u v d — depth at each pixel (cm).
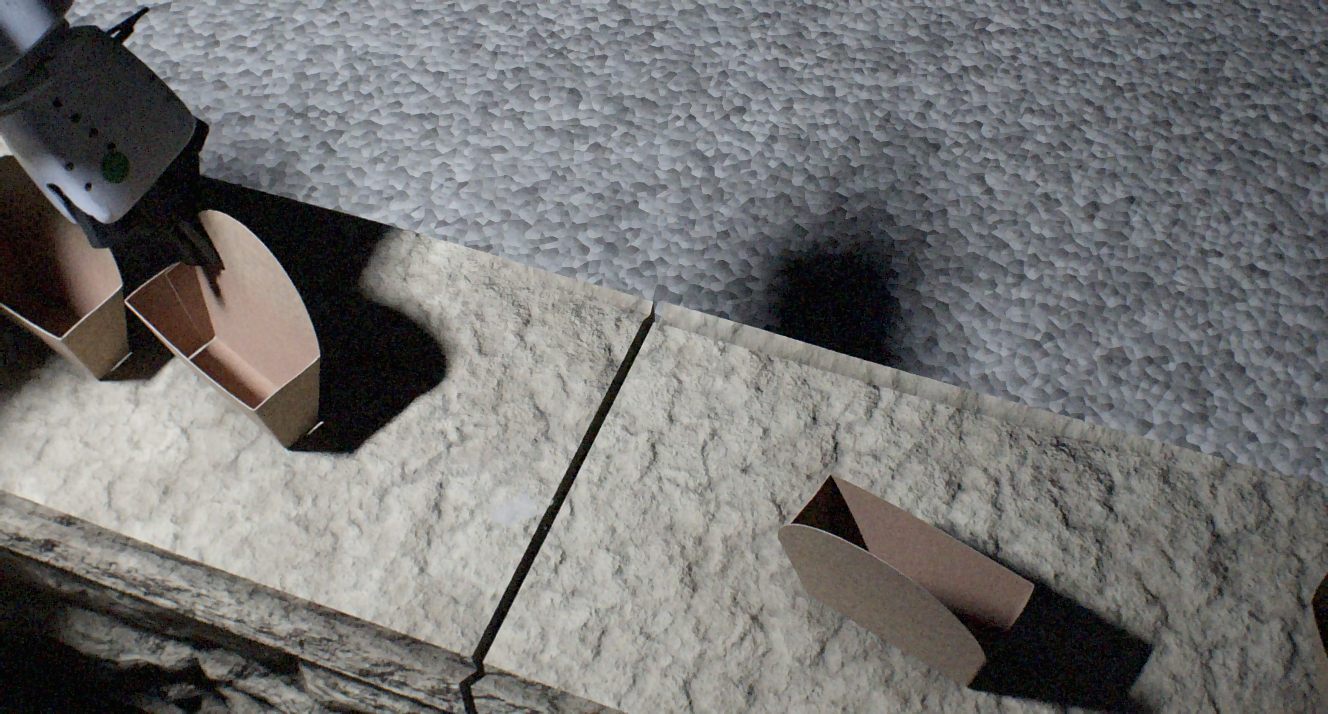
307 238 133.1
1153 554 111.4
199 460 120.4
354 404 122.8
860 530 109.2
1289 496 113.6
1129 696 105.3
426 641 110.4
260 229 134.0
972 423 118.8
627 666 108.6
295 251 132.4
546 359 124.4
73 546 116.5
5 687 156.0
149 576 115.1
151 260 132.5
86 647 134.4
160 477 119.6
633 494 116.7
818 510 108.3
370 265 131.0
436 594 112.5
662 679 107.9
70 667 143.6
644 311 127.6
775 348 124.8
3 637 142.2
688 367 123.2
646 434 119.8
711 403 121.1
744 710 106.2
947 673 106.0
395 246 132.1
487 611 111.5
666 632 110.0
